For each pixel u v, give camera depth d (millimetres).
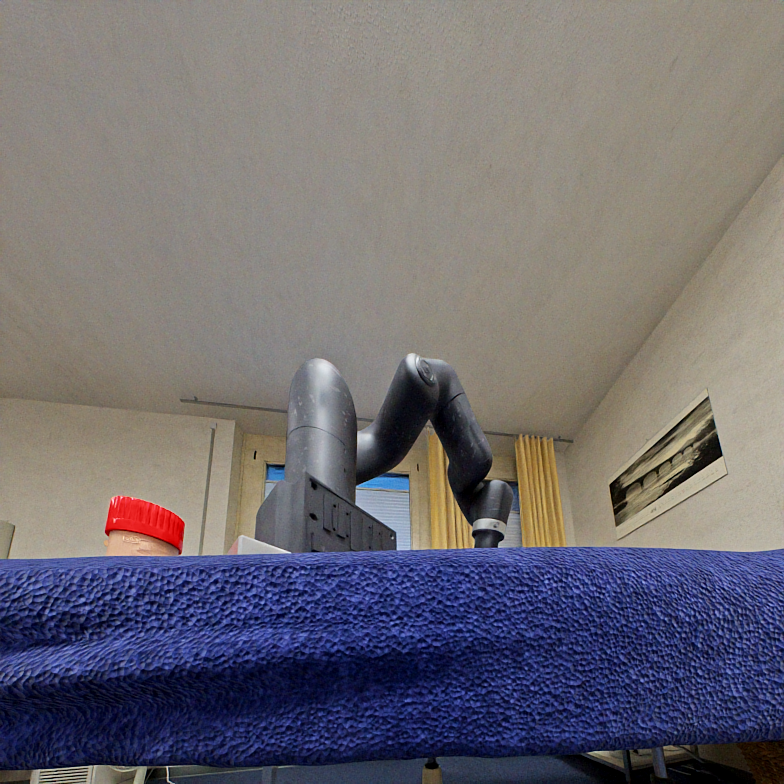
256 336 1352
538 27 722
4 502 1497
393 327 1341
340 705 80
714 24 728
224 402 1670
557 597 88
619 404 1622
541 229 1058
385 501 1966
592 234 1076
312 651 76
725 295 1091
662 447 1356
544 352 1477
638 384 1492
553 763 1370
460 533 1724
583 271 1177
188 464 1691
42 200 947
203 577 78
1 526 1432
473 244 1088
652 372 1409
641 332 1406
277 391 1619
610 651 87
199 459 1707
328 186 944
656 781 641
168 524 267
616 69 778
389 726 80
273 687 79
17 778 1311
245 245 1066
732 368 1073
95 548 1530
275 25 707
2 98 780
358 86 785
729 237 1074
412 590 83
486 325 1349
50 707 75
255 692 80
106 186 926
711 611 91
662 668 88
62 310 1228
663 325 1346
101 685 70
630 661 88
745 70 787
